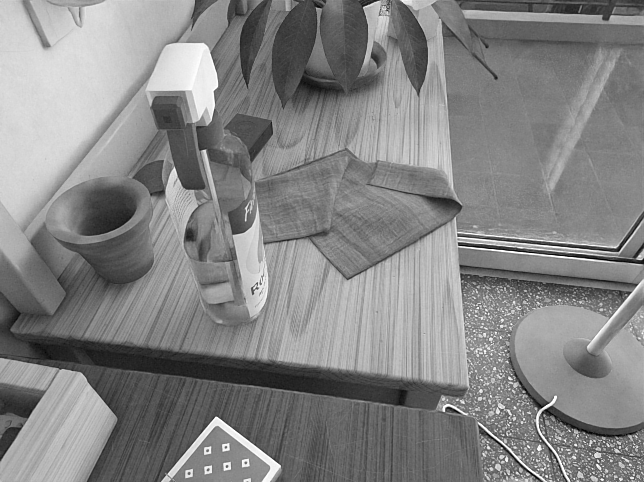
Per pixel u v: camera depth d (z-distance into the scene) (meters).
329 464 0.329
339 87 0.714
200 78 0.271
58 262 0.464
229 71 0.763
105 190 0.448
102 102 0.562
